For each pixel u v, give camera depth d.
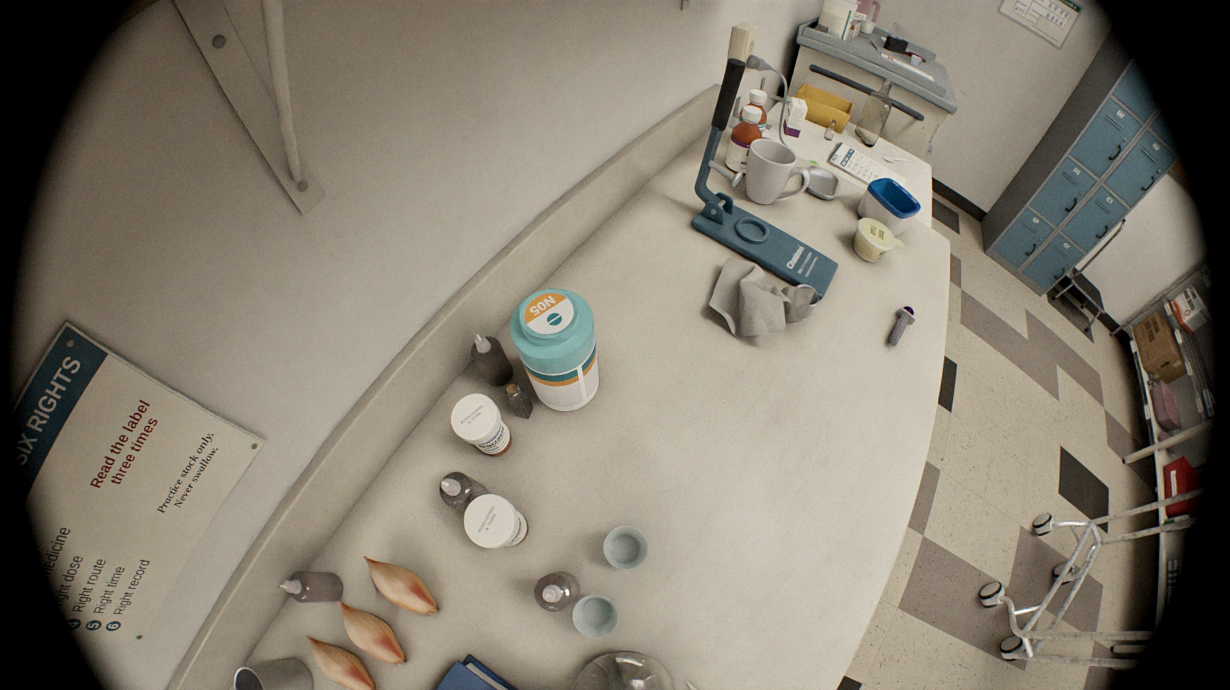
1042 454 1.234
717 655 0.335
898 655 0.937
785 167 0.560
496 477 0.433
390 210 0.302
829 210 0.653
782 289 0.557
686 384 0.486
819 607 0.351
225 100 0.133
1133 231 1.116
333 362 0.324
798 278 0.548
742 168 0.676
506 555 0.391
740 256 0.588
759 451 0.443
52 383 0.086
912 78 0.798
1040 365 1.478
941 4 1.215
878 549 0.376
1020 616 0.900
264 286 0.225
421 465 0.438
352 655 0.305
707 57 0.626
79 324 0.100
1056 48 0.898
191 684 0.203
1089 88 0.830
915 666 0.903
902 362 0.496
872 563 0.369
